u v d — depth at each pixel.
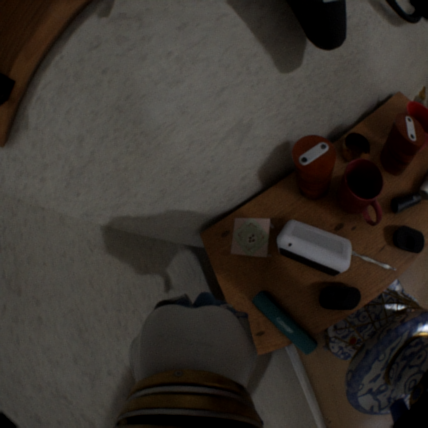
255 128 0.270
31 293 0.139
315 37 0.107
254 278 0.367
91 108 0.153
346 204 0.272
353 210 0.267
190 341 0.073
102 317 0.214
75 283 0.211
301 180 0.297
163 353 0.065
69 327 0.158
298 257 0.292
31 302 0.131
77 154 0.189
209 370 0.057
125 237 0.367
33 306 0.131
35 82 0.092
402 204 0.199
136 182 0.276
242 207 0.436
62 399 0.067
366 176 0.254
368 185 0.262
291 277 0.326
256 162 0.347
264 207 0.405
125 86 0.151
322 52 0.163
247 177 0.379
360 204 0.231
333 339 0.506
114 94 0.153
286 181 0.393
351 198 0.239
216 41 0.139
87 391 0.105
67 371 0.108
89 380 0.121
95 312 0.210
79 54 0.099
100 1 0.061
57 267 0.198
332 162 0.230
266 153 0.333
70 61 0.099
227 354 0.069
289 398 0.390
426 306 0.309
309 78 0.206
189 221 0.446
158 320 0.088
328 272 0.269
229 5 0.101
